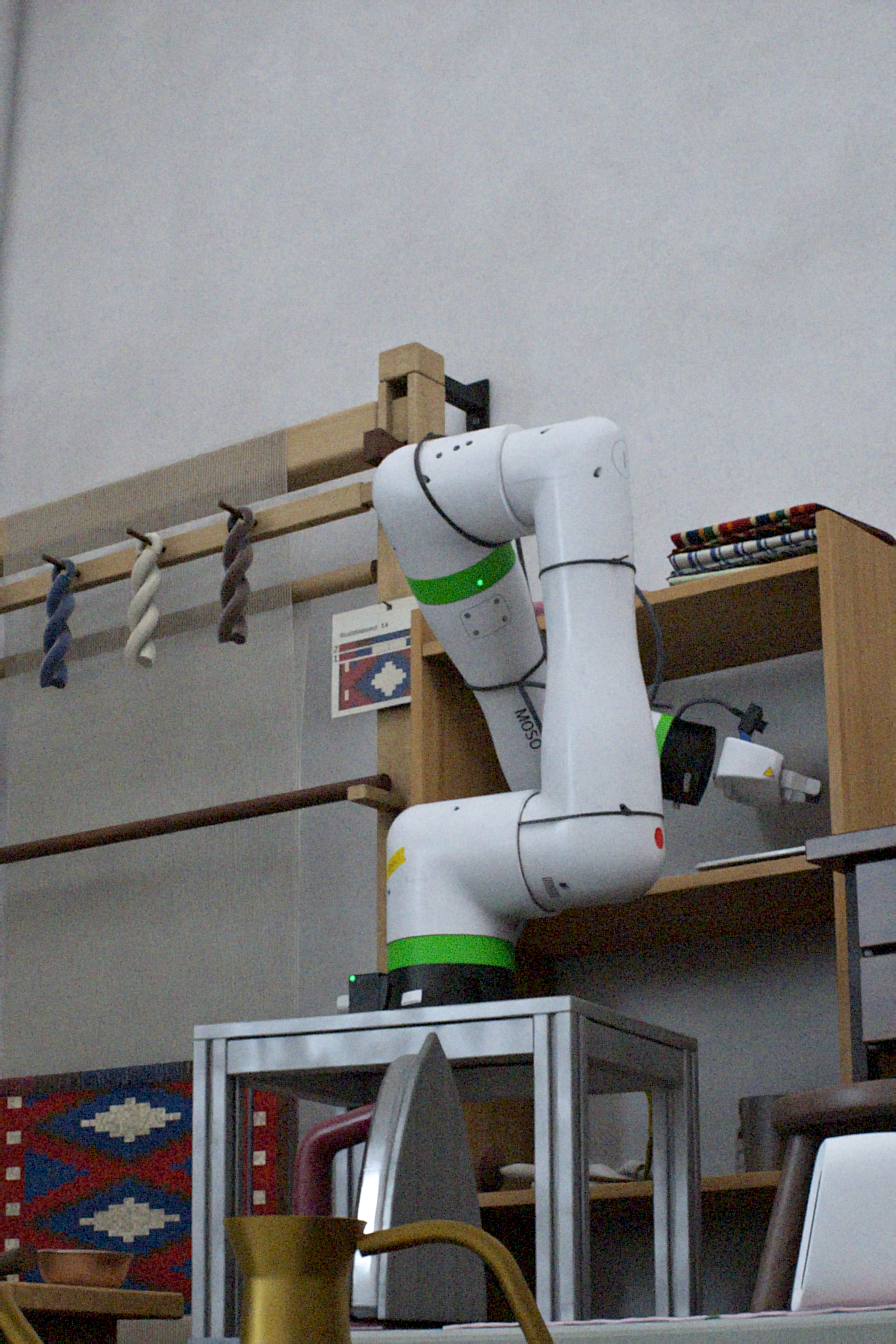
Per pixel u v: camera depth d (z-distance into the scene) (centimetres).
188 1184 342.2
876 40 337.8
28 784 384.1
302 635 357.3
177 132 423.6
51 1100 362.3
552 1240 231.4
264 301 400.1
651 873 253.4
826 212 336.6
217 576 392.0
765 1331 128.0
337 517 348.5
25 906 378.0
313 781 369.9
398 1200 160.1
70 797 376.6
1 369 437.7
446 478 266.2
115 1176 351.0
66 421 423.3
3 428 433.4
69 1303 268.0
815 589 296.4
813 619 307.6
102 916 367.2
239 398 398.4
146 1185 347.0
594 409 353.6
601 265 358.9
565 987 333.9
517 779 287.1
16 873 380.2
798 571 290.1
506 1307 311.3
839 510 324.7
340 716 340.5
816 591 297.1
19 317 438.1
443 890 258.1
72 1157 357.1
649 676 331.0
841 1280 130.4
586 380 355.7
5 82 454.2
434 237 380.4
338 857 363.5
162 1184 345.1
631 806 252.5
